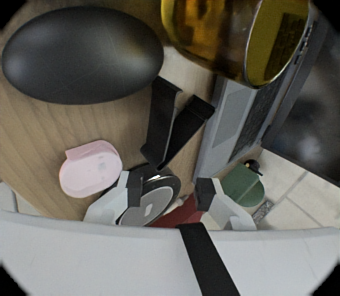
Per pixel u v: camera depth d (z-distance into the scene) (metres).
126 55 0.100
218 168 0.382
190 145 0.284
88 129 0.154
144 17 0.124
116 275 0.058
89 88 0.100
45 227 0.068
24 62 0.075
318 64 0.291
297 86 0.337
